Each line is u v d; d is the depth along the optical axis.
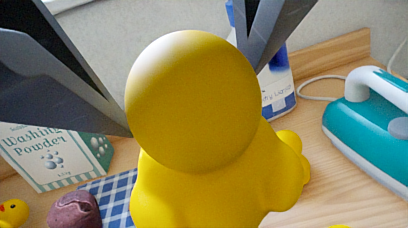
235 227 0.110
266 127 0.138
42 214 0.613
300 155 0.479
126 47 0.648
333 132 0.508
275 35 0.099
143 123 0.095
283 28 0.097
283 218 0.442
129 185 0.600
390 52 0.742
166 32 0.643
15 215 0.544
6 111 0.067
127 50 0.652
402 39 0.727
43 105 0.072
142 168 0.135
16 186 0.726
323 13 0.666
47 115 0.076
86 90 0.085
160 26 0.634
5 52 0.051
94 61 0.656
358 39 0.689
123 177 0.624
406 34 0.721
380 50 0.735
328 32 0.692
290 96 0.615
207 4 0.623
